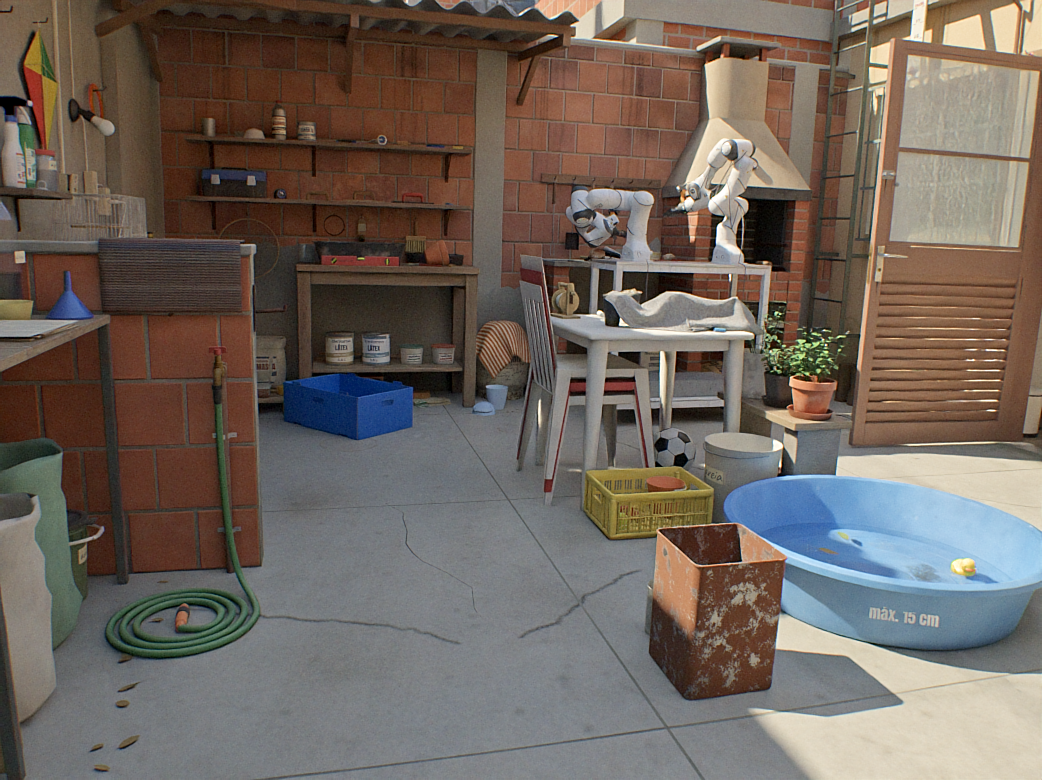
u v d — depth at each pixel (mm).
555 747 1636
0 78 2376
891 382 4134
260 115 4721
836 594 2104
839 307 5816
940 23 4755
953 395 4237
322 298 5018
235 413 2355
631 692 1849
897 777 1562
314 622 2128
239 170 4554
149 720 1668
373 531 2794
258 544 2449
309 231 4926
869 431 4160
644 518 2801
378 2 3771
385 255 4603
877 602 2049
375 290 5091
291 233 4902
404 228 5066
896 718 1764
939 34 4768
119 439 2284
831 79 5517
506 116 5085
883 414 4163
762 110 5194
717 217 5480
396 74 4865
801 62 5522
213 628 2032
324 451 3780
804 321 5926
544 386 3279
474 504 3115
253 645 1996
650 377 4645
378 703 1770
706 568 1755
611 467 3677
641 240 4424
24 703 1603
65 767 1502
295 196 4860
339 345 4728
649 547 2735
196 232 4757
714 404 4594
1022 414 4398
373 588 2349
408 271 4561
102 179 3544
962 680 1926
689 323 3134
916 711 1792
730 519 2409
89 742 1583
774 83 5502
